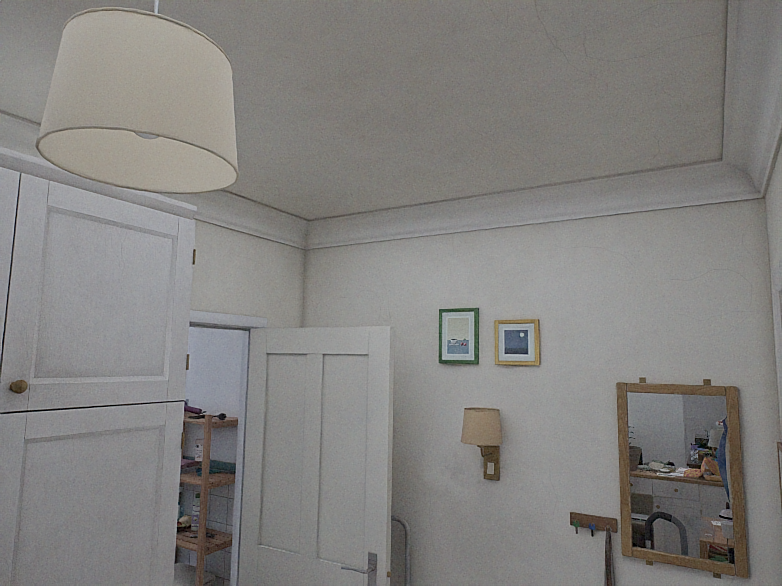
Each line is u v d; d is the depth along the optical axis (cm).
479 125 171.7
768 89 133.7
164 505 162.3
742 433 194.2
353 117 167.5
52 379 137.2
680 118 164.4
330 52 132.1
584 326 226.1
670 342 209.1
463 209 253.0
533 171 212.4
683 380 205.5
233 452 320.0
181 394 169.3
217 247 254.1
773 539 186.4
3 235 128.5
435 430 255.4
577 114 162.9
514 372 239.1
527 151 192.2
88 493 143.5
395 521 260.8
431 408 257.7
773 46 117.0
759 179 186.7
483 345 247.9
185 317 171.9
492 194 239.9
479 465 242.6
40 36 127.5
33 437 132.2
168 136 77.8
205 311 246.4
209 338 341.3
